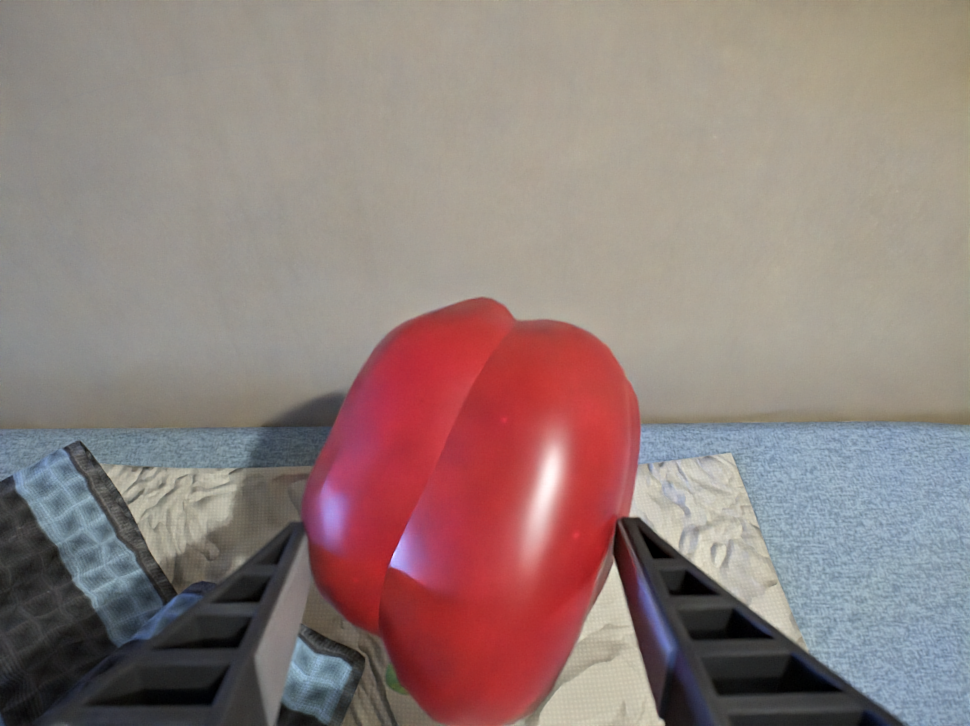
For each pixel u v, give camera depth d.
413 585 0.119
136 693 0.098
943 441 0.276
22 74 0.188
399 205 0.223
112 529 0.234
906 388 0.298
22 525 0.226
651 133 0.203
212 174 0.213
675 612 0.108
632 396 0.154
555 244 0.235
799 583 0.234
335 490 0.126
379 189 0.218
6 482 0.233
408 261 0.241
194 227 0.229
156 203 0.221
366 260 0.241
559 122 0.200
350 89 0.192
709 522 0.251
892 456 0.271
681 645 0.101
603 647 0.220
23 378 0.291
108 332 0.269
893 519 0.251
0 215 0.225
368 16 0.176
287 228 0.230
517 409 0.122
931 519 0.251
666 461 0.270
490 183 0.216
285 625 0.114
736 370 0.288
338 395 0.301
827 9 0.175
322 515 0.127
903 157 0.209
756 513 0.254
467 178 0.215
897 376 0.292
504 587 0.114
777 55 0.185
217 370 0.287
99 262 0.241
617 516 0.133
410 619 0.119
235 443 0.280
